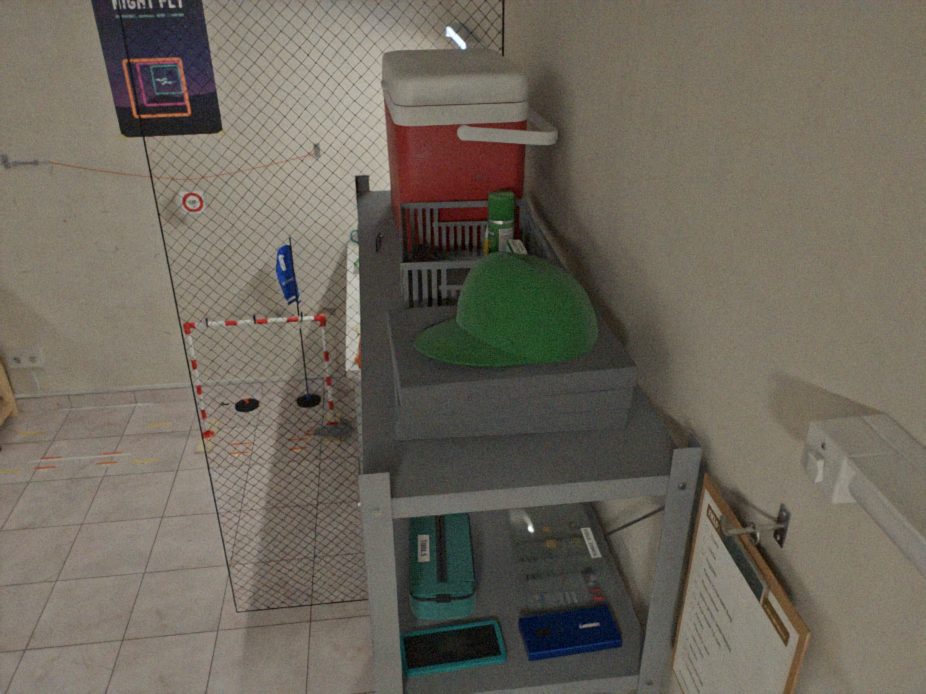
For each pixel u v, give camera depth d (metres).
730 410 0.873
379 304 1.346
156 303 3.635
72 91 3.162
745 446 0.842
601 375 0.967
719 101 0.852
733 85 0.817
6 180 3.292
